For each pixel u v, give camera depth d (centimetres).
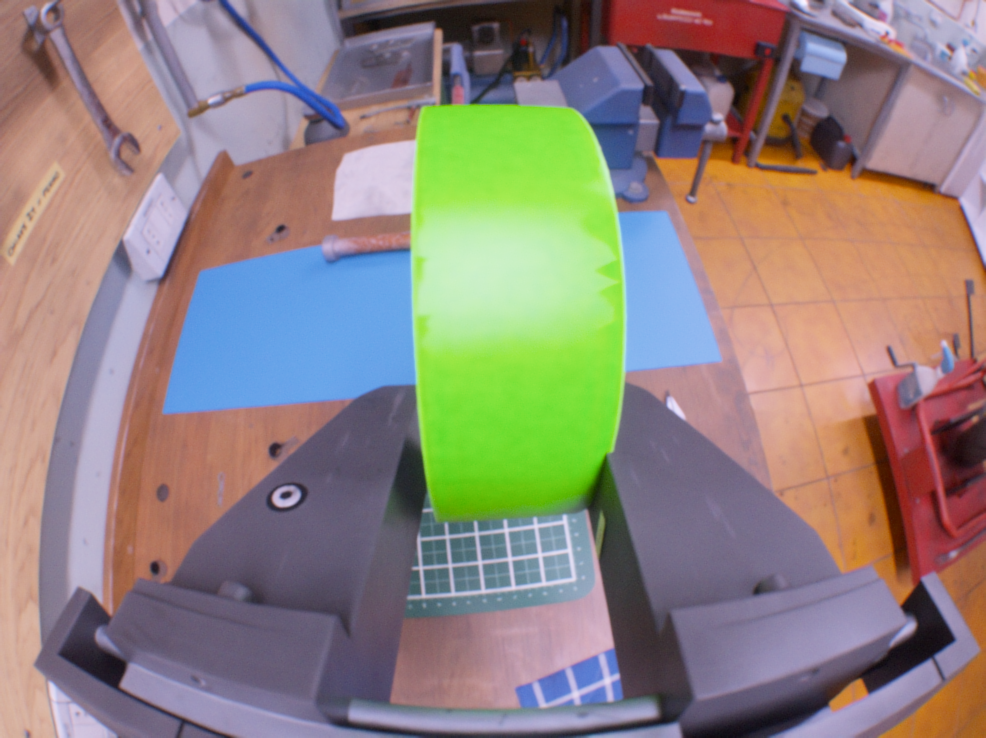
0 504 19.6
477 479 8.9
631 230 53.0
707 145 55.2
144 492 41.0
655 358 45.0
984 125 122.9
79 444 33.8
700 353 44.9
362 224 56.3
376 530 7.0
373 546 6.7
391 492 8.0
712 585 5.7
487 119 8.8
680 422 9.6
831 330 145.7
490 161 8.0
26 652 16.5
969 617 83.7
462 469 8.6
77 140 29.2
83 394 35.4
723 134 52.2
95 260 35.2
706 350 45.0
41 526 25.8
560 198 7.8
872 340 142.5
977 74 115.0
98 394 37.9
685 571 6.0
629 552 6.8
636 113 45.5
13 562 19.2
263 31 73.5
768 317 149.8
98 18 25.5
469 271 7.5
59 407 29.4
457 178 7.8
